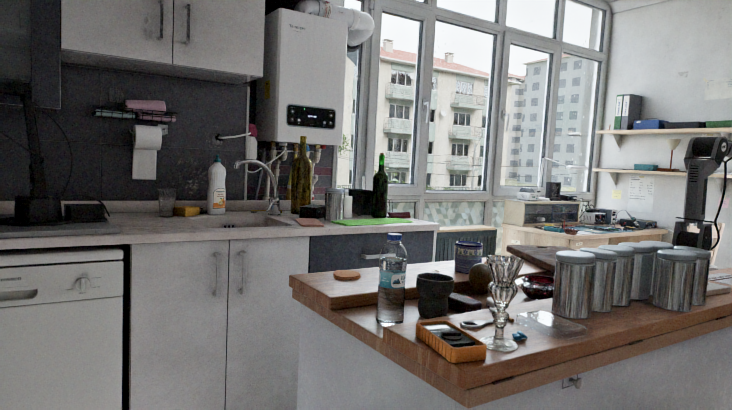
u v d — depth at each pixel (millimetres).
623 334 1055
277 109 2409
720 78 3589
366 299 1250
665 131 3721
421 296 1178
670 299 1228
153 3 1793
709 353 1357
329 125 2566
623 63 4194
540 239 3451
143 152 2115
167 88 2147
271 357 1895
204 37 1900
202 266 1717
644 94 4048
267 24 2493
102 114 1952
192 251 1694
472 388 822
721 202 1433
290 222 2047
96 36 1708
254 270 1822
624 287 1239
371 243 2092
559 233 3313
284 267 1886
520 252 1824
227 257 1762
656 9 3965
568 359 956
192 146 2228
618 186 4237
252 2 1986
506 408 913
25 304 1443
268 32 2482
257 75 2027
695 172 1437
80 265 1509
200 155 2251
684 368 1285
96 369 1566
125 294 1714
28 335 1458
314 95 2504
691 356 1300
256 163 2214
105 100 2024
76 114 1975
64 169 1972
